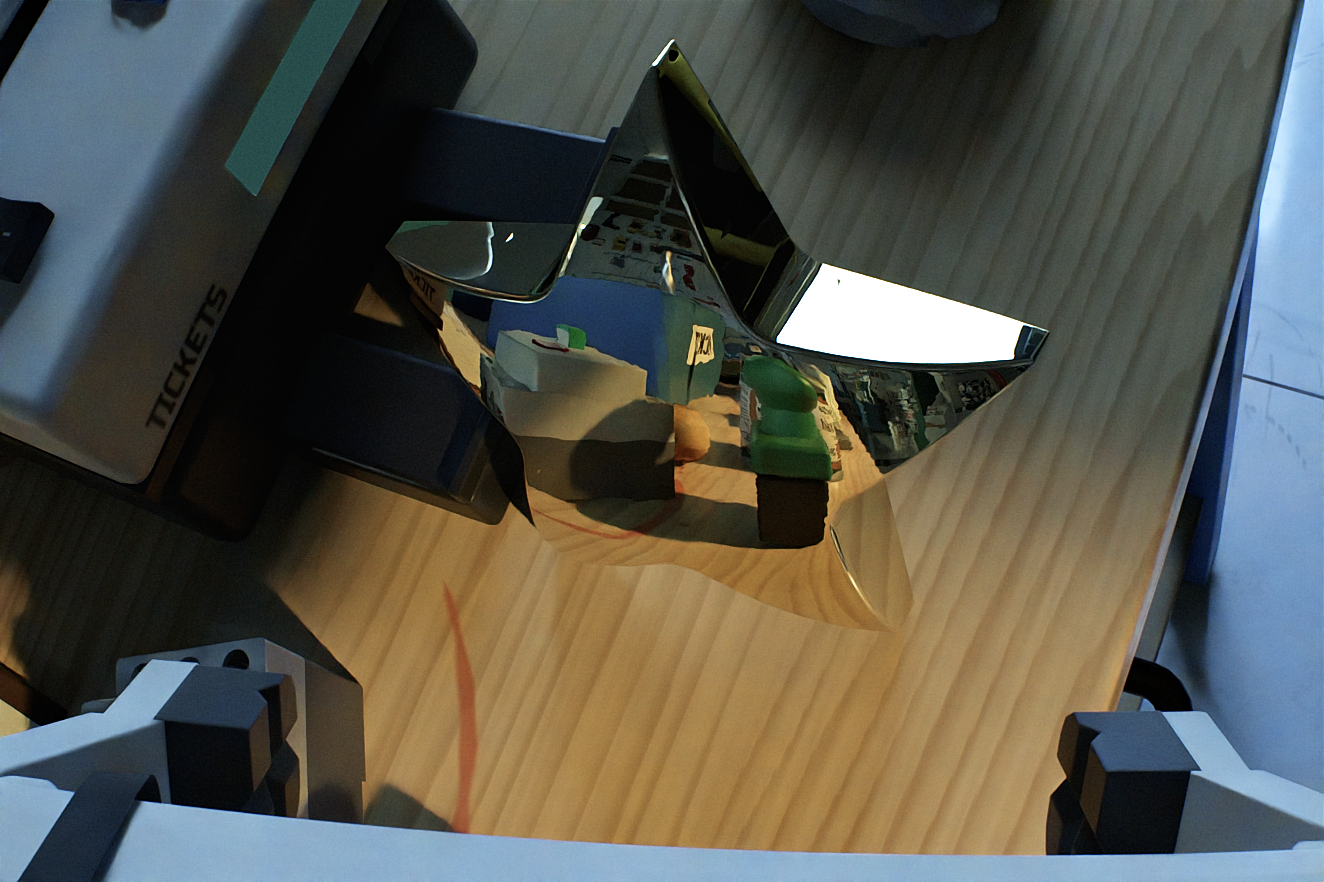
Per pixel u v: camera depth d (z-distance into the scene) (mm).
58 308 342
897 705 355
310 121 393
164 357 367
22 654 440
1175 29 397
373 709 397
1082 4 409
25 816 94
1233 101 384
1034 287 383
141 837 93
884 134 413
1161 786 131
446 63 440
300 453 417
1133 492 356
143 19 371
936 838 341
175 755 134
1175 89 391
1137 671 417
